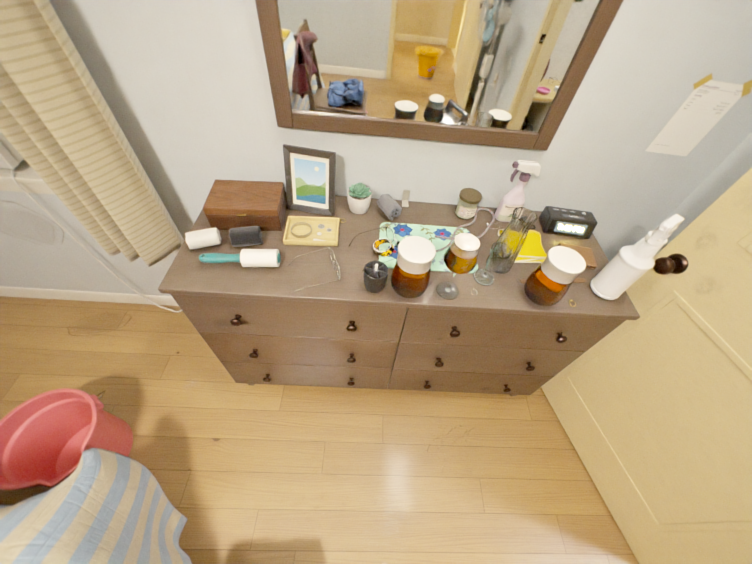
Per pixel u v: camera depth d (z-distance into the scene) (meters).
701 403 0.955
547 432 1.536
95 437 1.138
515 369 1.292
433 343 1.127
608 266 0.939
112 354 1.590
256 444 1.400
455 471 1.401
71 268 1.556
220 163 1.106
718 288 0.874
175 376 1.550
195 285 0.892
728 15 0.780
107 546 0.818
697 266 0.913
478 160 1.087
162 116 0.984
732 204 0.820
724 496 0.933
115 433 1.257
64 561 0.720
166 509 1.123
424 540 1.246
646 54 0.844
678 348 0.994
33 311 1.695
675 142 1.028
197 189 1.191
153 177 1.153
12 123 0.852
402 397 1.580
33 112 0.826
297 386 1.570
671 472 1.072
